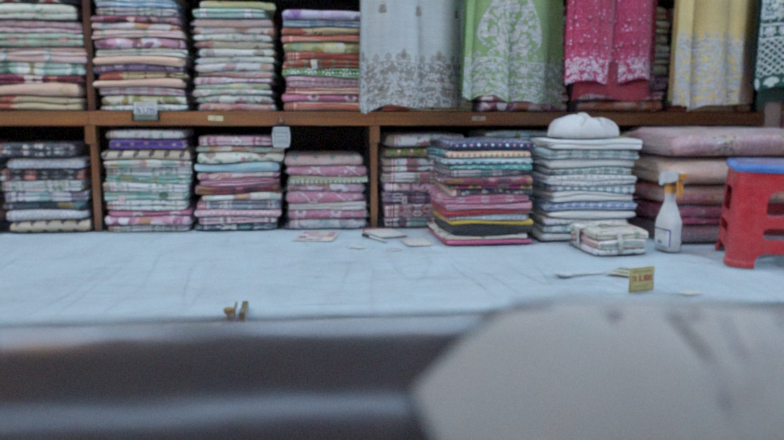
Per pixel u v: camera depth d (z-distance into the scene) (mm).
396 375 185
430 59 2229
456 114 2414
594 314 203
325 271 1838
